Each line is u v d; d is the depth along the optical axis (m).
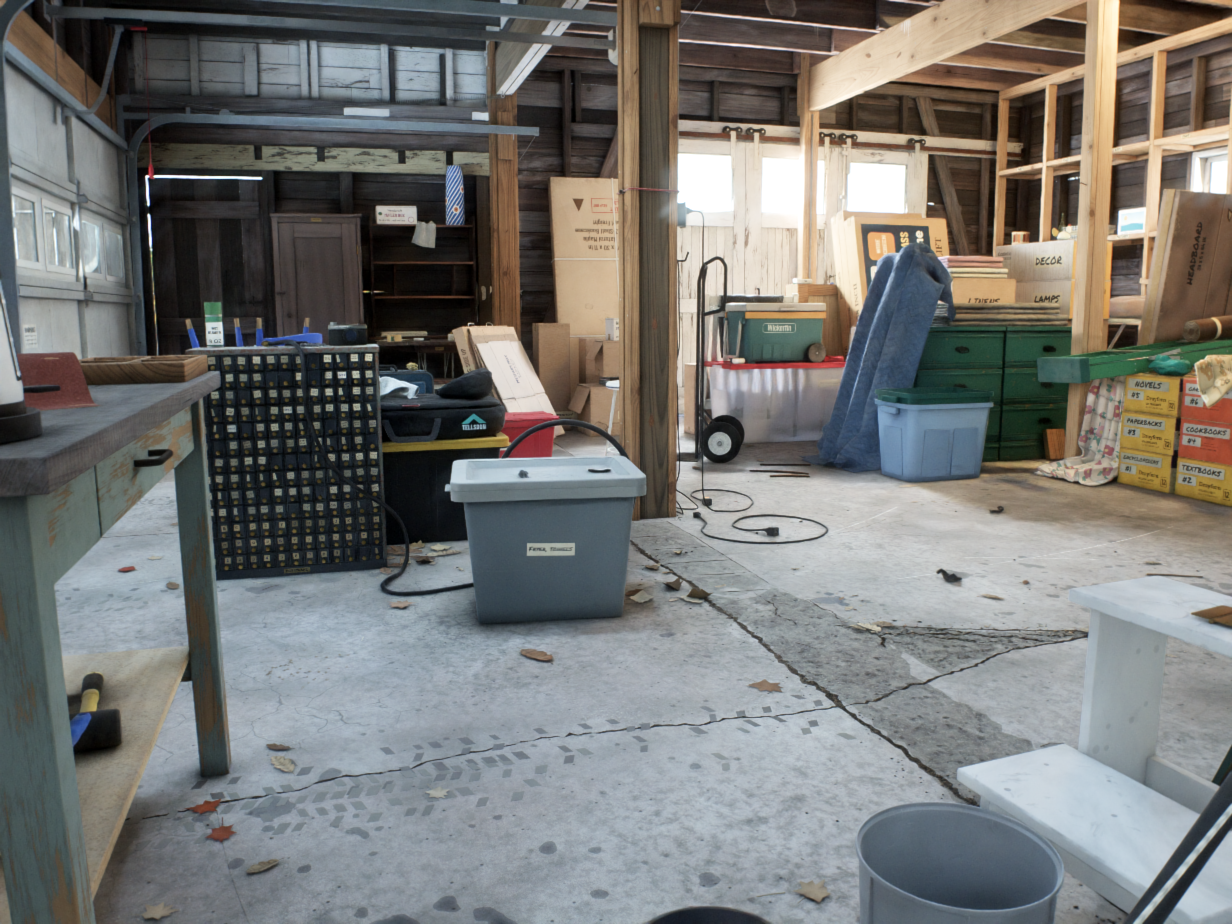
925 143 8.789
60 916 0.804
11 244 3.867
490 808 1.753
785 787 1.826
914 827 1.232
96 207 5.557
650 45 3.946
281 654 2.558
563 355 7.402
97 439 0.874
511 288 7.479
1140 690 1.425
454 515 3.830
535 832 1.670
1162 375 4.836
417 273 7.805
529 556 2.781
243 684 2.346
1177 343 5.454
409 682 2.364
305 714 2.169
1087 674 1.395
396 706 2.217
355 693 2.293
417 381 5.032
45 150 4.669
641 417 4.176
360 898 1.473
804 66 8.181
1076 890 1.472
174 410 1.307
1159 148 7.174
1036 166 8.398
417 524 3.795
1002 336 5.722
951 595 3.068
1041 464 5.727
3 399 0.797
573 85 7.907
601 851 1.609
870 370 5.662
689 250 8.303
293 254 6.936
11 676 0.766
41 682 0.773
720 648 2.599
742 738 2.042
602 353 7.150
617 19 4.043
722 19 7.385
